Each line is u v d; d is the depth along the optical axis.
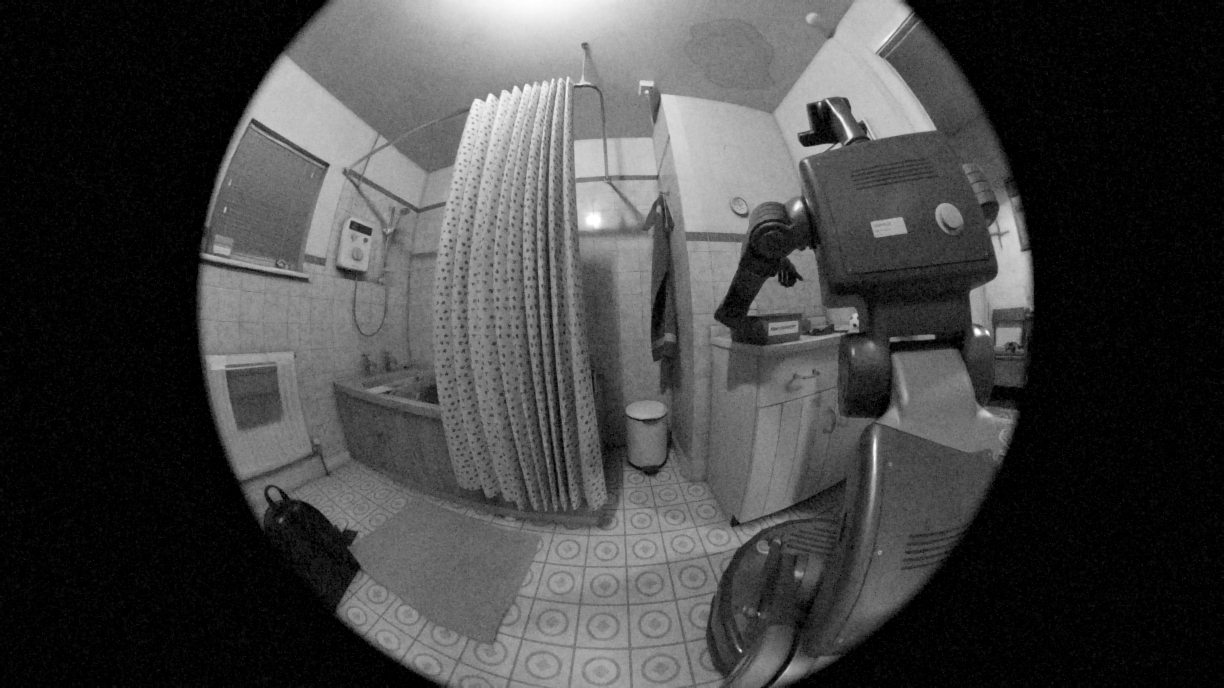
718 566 0.416
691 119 1.057
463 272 0.641
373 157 0.890
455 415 0.632
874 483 0.092
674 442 1.237
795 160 1.021
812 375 0.528
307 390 0.501
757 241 0.365
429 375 1.148
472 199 0.644
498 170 0.626
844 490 0.521
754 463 0.552
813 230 0.280
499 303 0.600
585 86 0.692
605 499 0.641
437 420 0.689
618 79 0.966
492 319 0.631
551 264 0.616
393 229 1.129
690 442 0.962
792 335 0.584
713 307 0.975
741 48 0.657
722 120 1.060
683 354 1.126
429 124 0.691
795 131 0.938
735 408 0.709
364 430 0.675
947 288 0.096
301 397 0.452
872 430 0.130
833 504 0.483
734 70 0.814
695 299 0.977
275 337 0.349
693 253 0.992
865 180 0.174
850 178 0.191
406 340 1.369
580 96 1.082
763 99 0.975
